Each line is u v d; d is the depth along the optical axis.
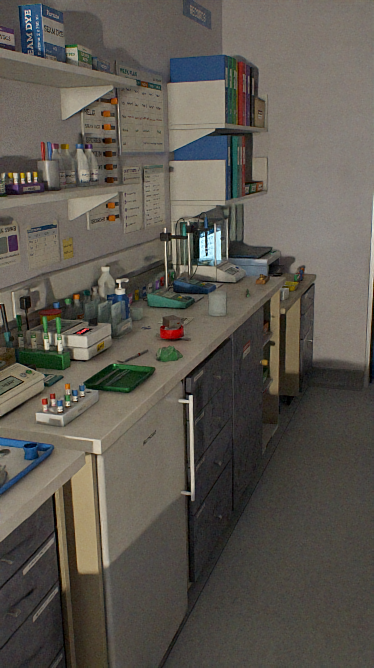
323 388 4.384
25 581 1.332
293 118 4.126
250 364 2.770
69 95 2.382
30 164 2.247
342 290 4.289
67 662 1.550
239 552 2.602
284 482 3.146
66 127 2.452
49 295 2.332
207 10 3.835
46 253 2.373
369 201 4.099
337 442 3.567
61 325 2.122
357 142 4.038
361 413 3.953
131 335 2.310
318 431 3.712
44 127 2.313
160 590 1.939
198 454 2.170
